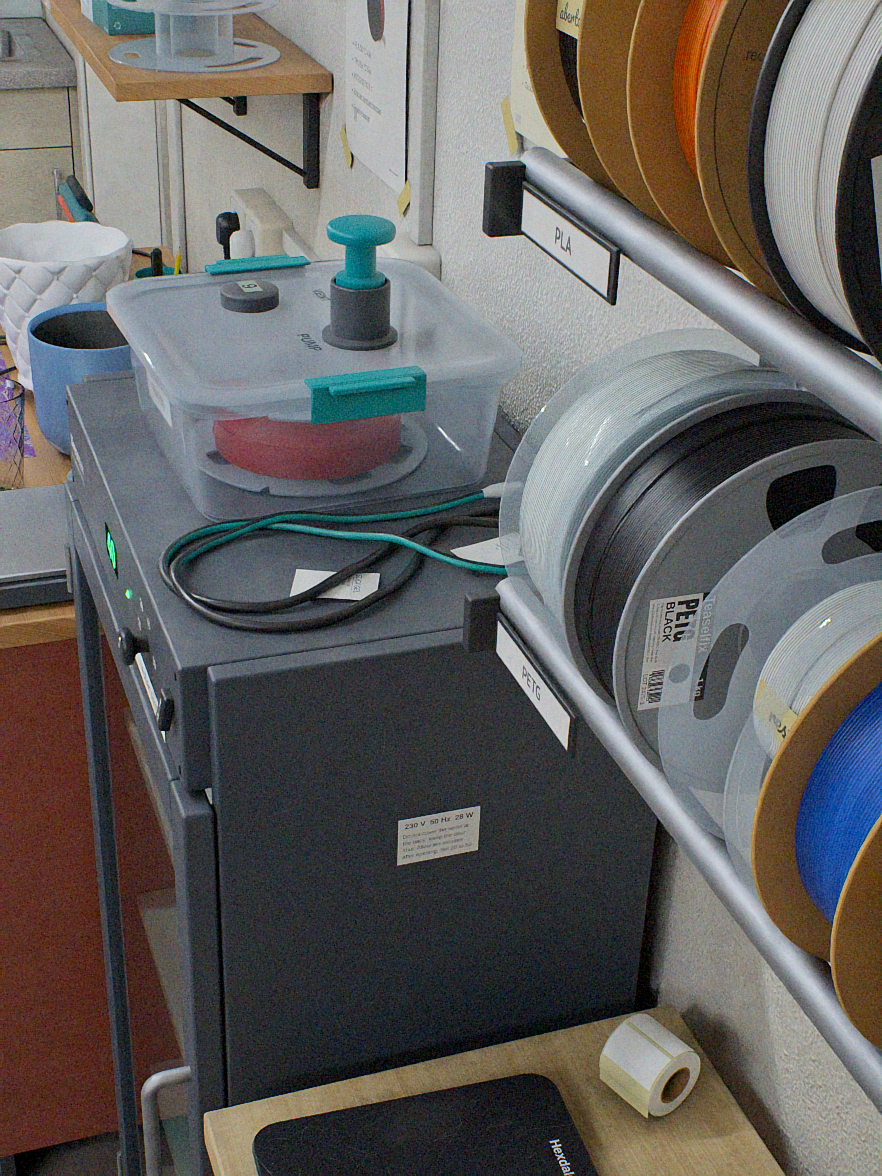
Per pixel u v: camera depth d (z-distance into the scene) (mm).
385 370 1234
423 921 1234
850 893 623
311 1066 1266
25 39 3987
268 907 1177
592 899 1282
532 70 803
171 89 1848
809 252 609
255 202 2232
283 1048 1248
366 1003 1254
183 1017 1251
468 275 1574
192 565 1205
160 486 1316
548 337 1411
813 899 702
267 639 1118
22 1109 2050
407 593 1180
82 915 1939
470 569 1203
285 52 1987
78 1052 2036
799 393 833
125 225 3908
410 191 1690
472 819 1201
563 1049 1238
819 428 808
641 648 796
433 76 1578
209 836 1130
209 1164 1280
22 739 1799
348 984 1239
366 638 1124
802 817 681
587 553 830
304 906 1188
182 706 1097
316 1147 1126
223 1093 1249
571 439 877
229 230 2252
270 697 1092
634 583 791
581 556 836
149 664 1209
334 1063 1273
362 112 1804
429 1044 1298
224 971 1193
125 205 3886
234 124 2408
